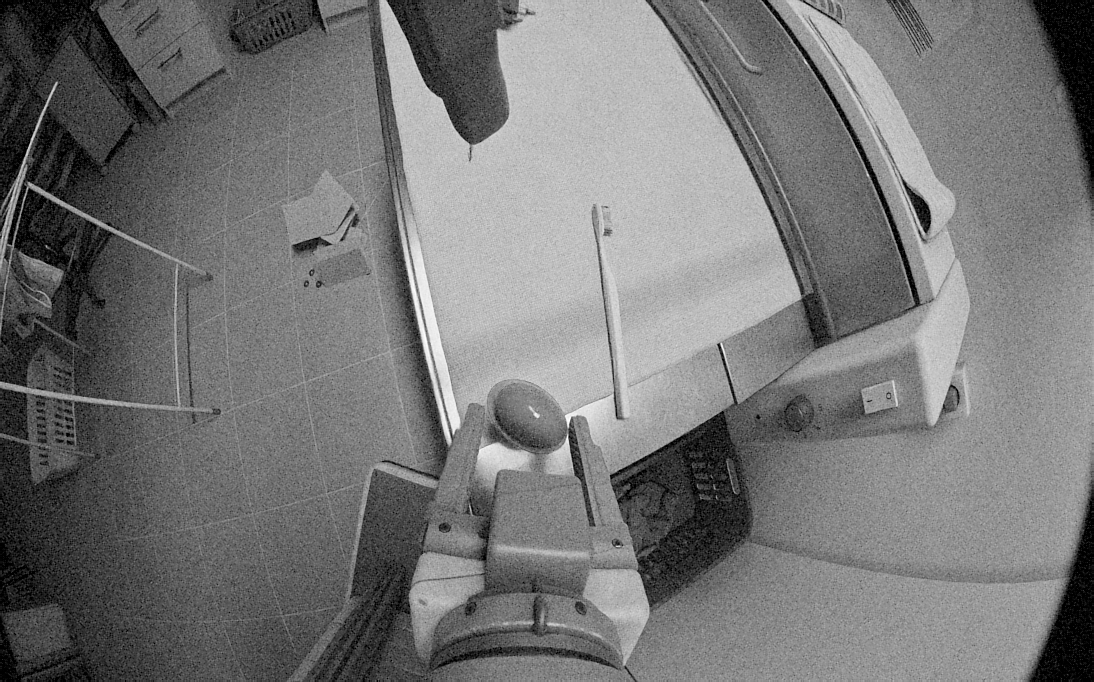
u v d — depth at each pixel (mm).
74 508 644
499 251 332
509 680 61
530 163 358
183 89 1074
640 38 444
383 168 1246
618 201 363
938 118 226
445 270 321
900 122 254
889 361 201
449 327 311
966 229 229
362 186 1219
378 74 364
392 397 1082
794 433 336
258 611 839
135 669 555
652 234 361
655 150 389
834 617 445
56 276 356
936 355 165
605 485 169
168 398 926
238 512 907
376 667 503
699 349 342
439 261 322
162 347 957
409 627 692
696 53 463
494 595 86
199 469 904
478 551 112
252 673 765
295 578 900
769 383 351
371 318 1124
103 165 963
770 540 869
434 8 51
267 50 1320
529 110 375
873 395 218
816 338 377
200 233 1078
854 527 547
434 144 349
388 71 367
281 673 796
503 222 340
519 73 388
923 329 171
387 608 583
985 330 213
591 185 364
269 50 1321
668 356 334
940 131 231
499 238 335
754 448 914
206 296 1036
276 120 1233
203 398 961
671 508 1009
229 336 1026
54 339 765
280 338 1060
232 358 1013
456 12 55
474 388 302
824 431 290
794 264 394
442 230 329
